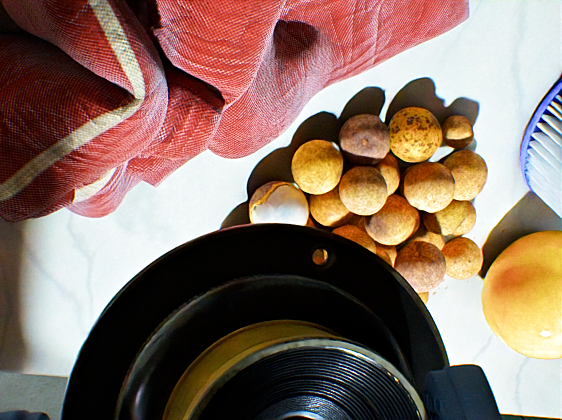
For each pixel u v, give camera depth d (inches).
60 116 15.09
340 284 8.90
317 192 20.26
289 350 7.61
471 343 28.23
